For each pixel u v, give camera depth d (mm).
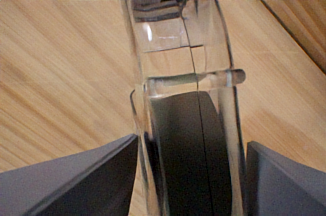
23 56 139
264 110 165
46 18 138
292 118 169
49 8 137
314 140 174
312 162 177
